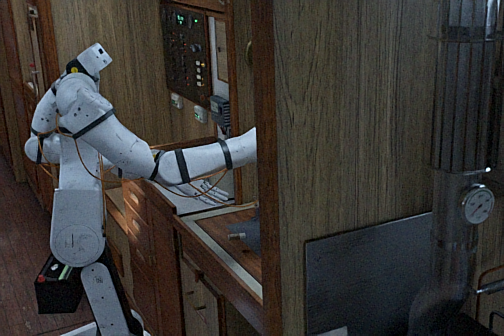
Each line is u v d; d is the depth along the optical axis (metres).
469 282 1.056
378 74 1.057
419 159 1.143
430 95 1.113
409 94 1.094
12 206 4.794
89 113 1.714
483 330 1.204
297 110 1.013
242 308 2.013
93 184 1.973
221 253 2.130
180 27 3.345
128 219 3.063
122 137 1.744
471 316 1.315
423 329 1.129
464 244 1.025
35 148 2.228
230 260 2.082
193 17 3.164
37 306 3.486
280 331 1.111
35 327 3.299
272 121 0.991
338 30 1.003
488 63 0.946
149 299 2.980
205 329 2.319
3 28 4.715
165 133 3.808
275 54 0.970
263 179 1.025
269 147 1.001
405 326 1.221
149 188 2.638
